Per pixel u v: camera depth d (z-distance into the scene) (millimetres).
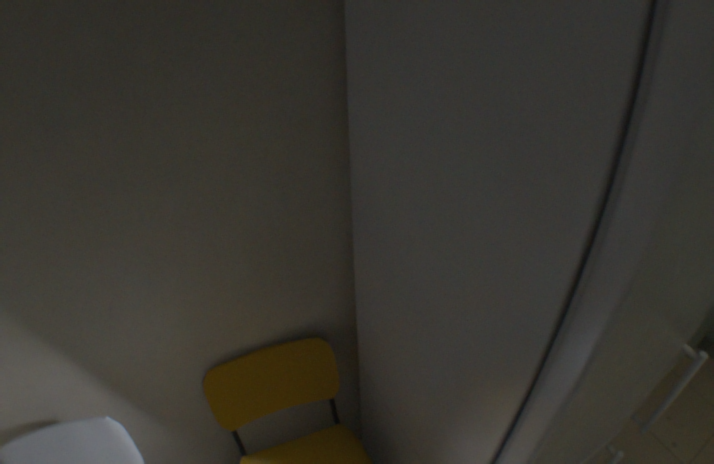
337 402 1421
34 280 705
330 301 1129
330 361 1154
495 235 497
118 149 673
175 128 707
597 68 299
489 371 586
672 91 245
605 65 291
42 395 842
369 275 962
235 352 1069
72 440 857
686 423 1546
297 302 1075
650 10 244
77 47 551
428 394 826
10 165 583
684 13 215
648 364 604
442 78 503
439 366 742
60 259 715
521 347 501
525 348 493
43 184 631
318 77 784
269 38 699
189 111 703
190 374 1036
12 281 681
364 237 925
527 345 488
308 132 839
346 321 1203
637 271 320
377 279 921
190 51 647
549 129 371
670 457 1422
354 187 898
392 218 762
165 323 917
